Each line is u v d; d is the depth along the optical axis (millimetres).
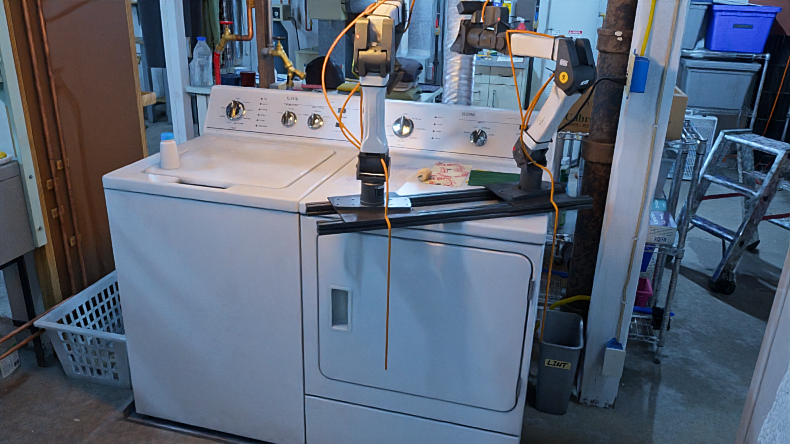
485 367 1804
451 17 2226
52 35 2318
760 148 3282
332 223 1546
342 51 5483
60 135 2385
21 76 2208
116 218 1971
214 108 2441
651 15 1903
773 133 5476
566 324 2470
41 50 2278
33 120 2281
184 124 3637
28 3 2199
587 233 2406
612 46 2147
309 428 2060
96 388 2422
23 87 2222
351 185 1926
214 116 2436
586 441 2229
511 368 1783
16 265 2533
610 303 2257
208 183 1925
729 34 4952
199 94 3584
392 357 1876
